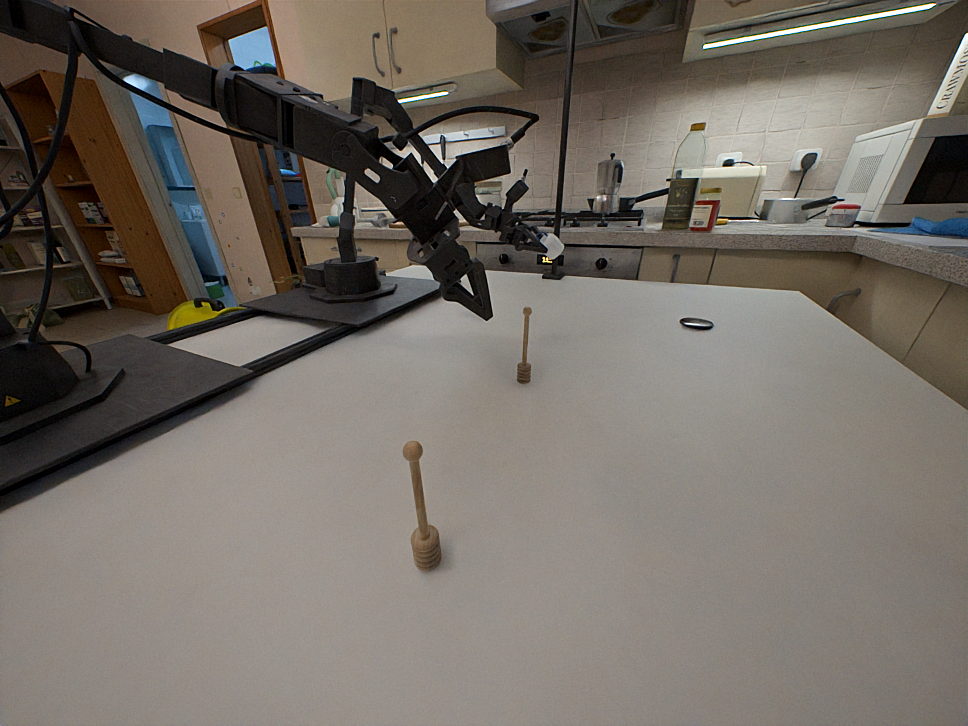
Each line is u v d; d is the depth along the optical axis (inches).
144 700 7.06
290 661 7.59
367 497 11.72
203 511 11.39
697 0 38.17
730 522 10.43
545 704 6.83
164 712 6.89
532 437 14.37
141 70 10.07
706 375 18.73
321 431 15.17
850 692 6.86
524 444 13.98
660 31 48.66
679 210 40.25
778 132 48.43
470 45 49.56
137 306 141.23
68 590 9.15
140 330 119.50
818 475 12.03
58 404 15.30
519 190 30.72
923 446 13.20
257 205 103.15
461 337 24.87
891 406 15.63
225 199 106.65
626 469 12.55
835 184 48.10
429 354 22.32
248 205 103.16
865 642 7.60
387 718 6.71
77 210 132.94
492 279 41.97
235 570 9.52
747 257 38.03
